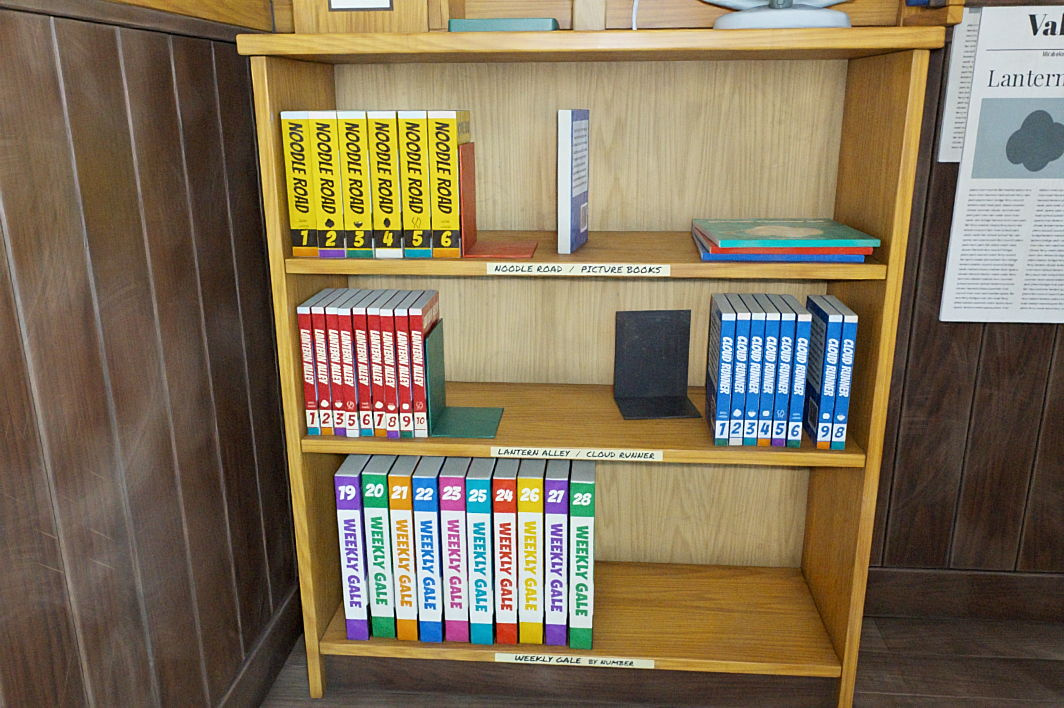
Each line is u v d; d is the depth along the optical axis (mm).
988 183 1067
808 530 1347
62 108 754
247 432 1164
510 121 1231
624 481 1376
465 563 1170
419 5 1016
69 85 764
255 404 1190
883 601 1405
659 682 1198
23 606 714
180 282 971
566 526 1143
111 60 828
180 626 985
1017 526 1357
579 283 1290
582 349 1319
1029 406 1300
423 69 1220
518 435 1129
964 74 1103
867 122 1081
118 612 856
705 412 1193
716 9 1177
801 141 1207
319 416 1131
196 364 1013
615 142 1228
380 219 1043
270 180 1020
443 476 1136
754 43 923
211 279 1049
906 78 944
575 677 1207
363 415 1122
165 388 945
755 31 920
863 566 1101
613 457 1090
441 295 1312
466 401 1258
